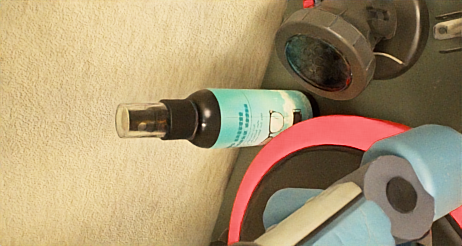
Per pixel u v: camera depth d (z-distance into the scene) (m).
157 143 0.346
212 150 0.383
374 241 0.059
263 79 0.364
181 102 0.256
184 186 0.388
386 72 0.248
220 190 0.417
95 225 0.356
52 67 0.268
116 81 0.298
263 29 0.343
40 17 0.249
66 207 0.330
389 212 0.063
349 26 0.205
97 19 0.268
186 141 0.361
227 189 0.412
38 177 0.303
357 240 0.058
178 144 0.358
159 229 0.400
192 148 0.369
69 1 0.253
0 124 0.268
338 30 0.203
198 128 0.258
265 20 0.339
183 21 0.301
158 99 0.324
